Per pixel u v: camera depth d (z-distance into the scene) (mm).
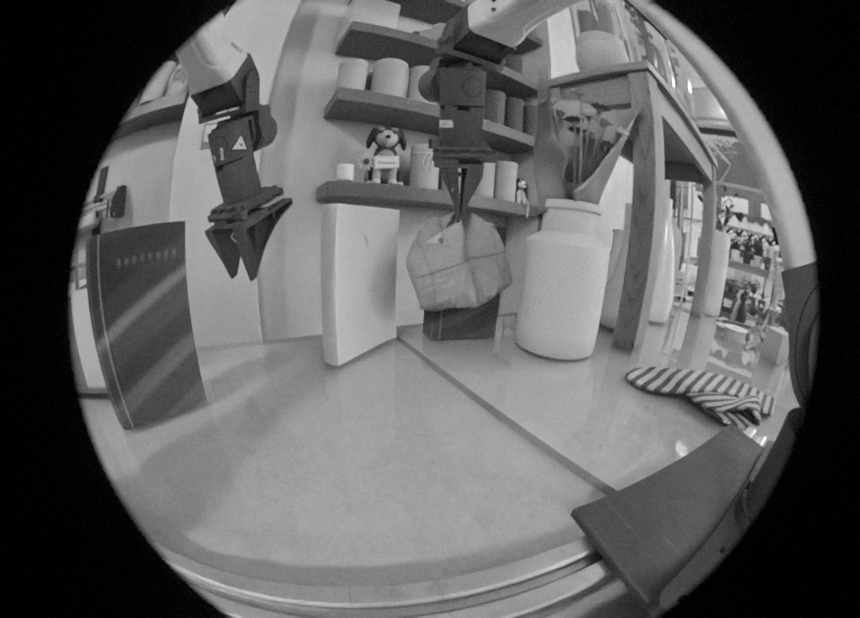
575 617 91
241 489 165
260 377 325
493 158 357
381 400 311
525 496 193
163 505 116
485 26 235
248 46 853
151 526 90
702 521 97
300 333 1668
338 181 1283
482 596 92
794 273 62
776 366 391
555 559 106
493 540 155
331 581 115
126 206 916
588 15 432
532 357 449
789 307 66
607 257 399
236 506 148
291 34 1101
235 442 211
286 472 193
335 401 300
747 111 65
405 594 88
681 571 65
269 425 244
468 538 157
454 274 396
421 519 171
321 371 360
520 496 193
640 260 437
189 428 208
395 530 160
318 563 125
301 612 70
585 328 410
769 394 289
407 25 1417
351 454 226
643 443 243
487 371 396
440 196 1570
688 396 303
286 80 1216
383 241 407
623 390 350
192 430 207
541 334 425
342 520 161
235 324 1244
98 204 667
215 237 333
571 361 439
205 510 133
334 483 193
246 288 1238
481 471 219
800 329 59
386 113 1386
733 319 829
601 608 92
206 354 358
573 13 1594
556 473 215
